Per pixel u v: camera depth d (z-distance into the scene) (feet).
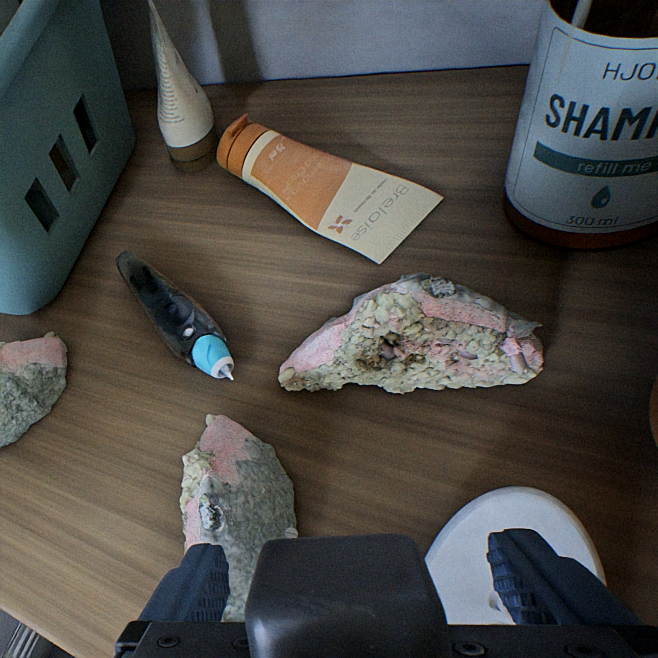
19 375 1.064
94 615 0.900
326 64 1.160
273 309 0.994
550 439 0.736
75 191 1.163
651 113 0.616
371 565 0.284
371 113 1.081
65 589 0.940
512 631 0.306
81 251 1.266
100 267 1.220
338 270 0.971
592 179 0.706
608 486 0.690
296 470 0.860
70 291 1.228
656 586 0.635
